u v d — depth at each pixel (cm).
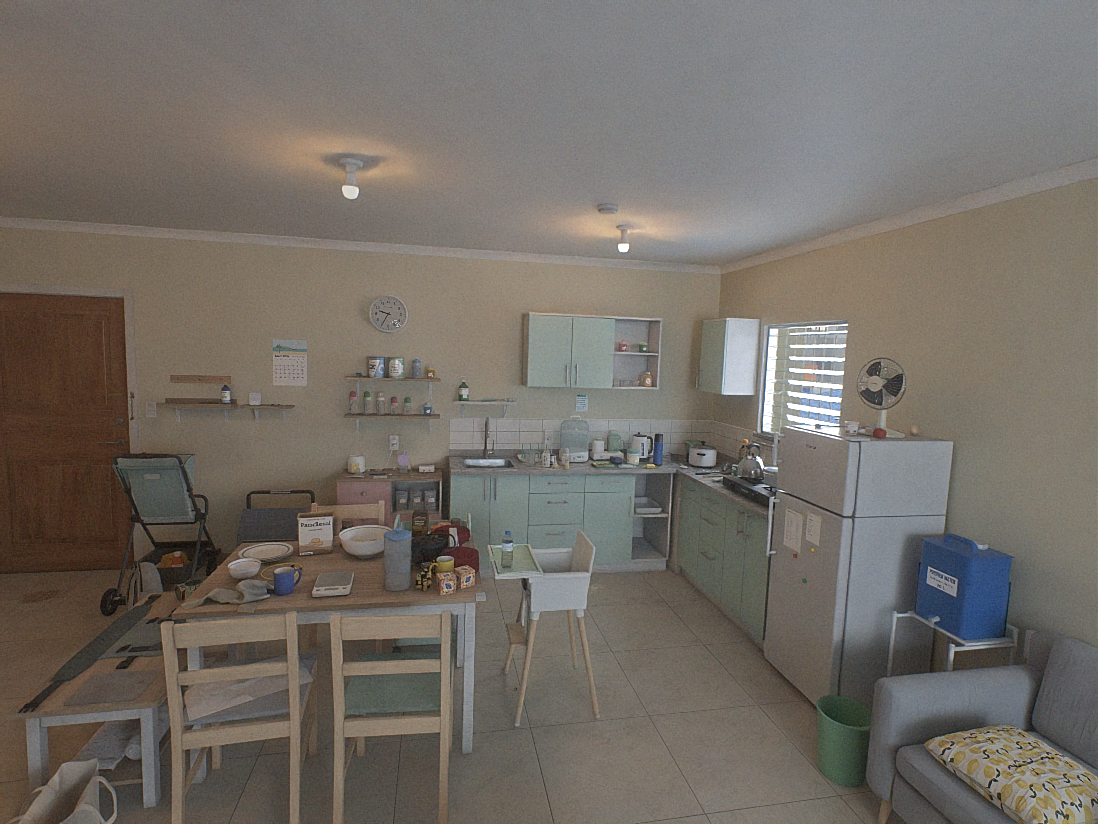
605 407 496.8
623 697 293.0
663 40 144.2
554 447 491.3
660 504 477.3
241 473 443.8
